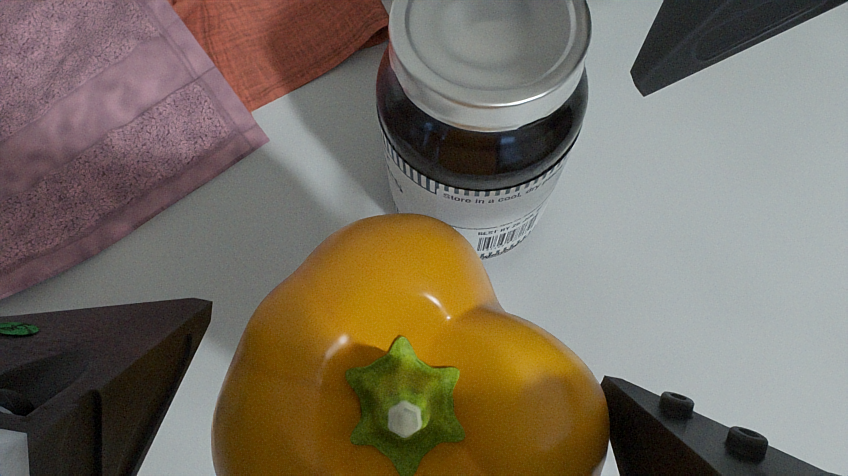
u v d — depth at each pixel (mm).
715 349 254
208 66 292
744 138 290
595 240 273
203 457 243
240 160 293
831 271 265
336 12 314
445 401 113
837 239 270
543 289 265
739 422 243
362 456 109
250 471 105
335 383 112
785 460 97
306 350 111
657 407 112
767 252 269
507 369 107
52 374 75
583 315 261
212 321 264
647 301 262
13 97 291
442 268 114
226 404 113
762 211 276
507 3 172
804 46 309
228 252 275
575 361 111
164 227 281
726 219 275
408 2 172
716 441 99
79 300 269
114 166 284
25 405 63
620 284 265
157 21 287
